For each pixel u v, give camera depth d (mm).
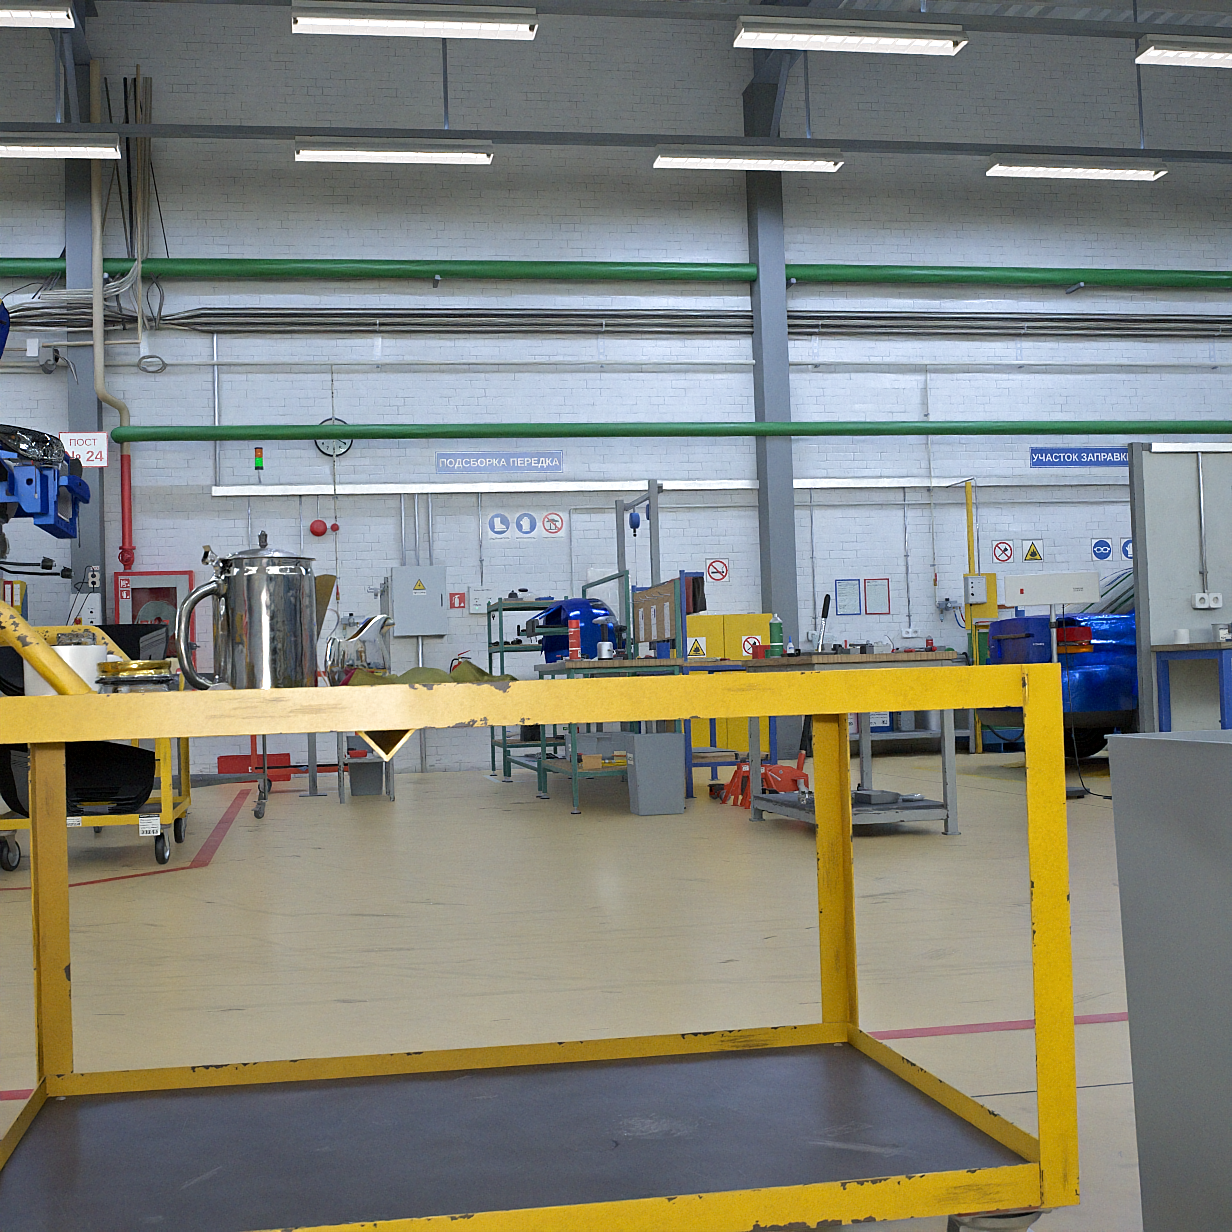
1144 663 9443
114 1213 1847
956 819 7872
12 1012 4169
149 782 8242
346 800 11603
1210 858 2034
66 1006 2413
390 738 1877
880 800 8043
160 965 4833
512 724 1746
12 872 7500
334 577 2048
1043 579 9880
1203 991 2065
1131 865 2236
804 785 10453
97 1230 1789
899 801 8167
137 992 4406
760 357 15288
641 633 11057
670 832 8474
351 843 8423
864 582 15644
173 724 1688
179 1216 1831
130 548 14334
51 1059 2406
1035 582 9895
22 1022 4037
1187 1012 2106
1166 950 2152
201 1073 2438
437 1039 3718
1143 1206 2244
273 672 1937
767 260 15258
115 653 2416
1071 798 9730
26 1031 3927
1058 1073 1829
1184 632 9291
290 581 1953
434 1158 2033
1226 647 8710
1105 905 5413
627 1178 1927
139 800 8189
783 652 8929
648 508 12979
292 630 1951
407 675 1824
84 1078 2409
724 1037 2573
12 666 7980
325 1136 2147
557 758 12247
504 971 4568
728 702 1787
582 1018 3901
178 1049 3688
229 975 4632
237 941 5255
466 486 14994
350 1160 2034
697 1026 3770
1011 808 9198
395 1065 2486
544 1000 4135
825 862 2616
